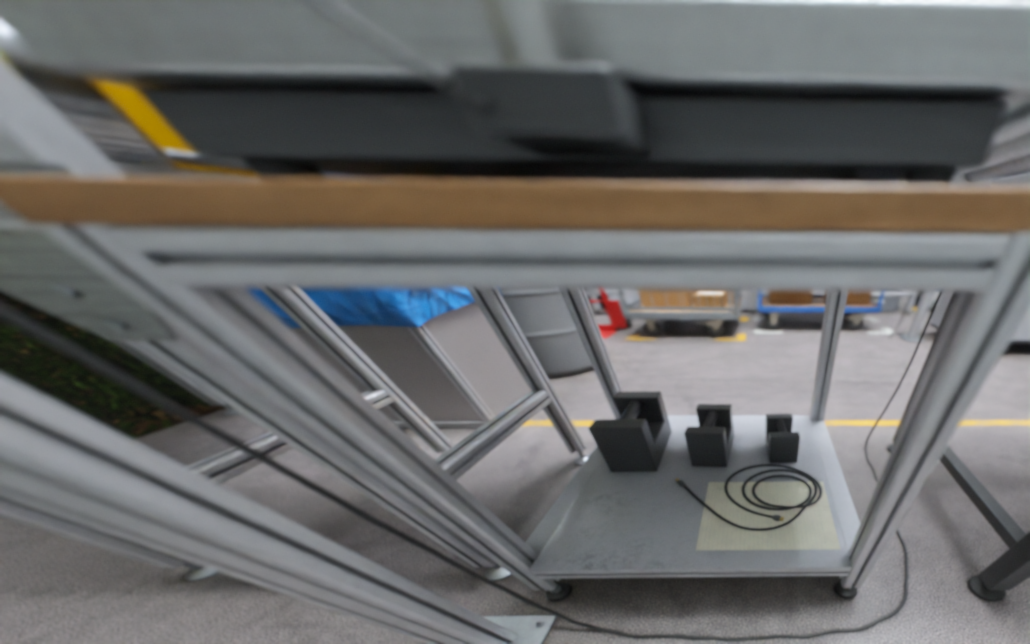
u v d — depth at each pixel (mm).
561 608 676
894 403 1493
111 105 257
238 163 303
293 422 400
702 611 673
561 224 206
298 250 215
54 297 284
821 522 679
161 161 503
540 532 652
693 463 826
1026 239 215
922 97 231
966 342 269
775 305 2467
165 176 552
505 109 184
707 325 2324
